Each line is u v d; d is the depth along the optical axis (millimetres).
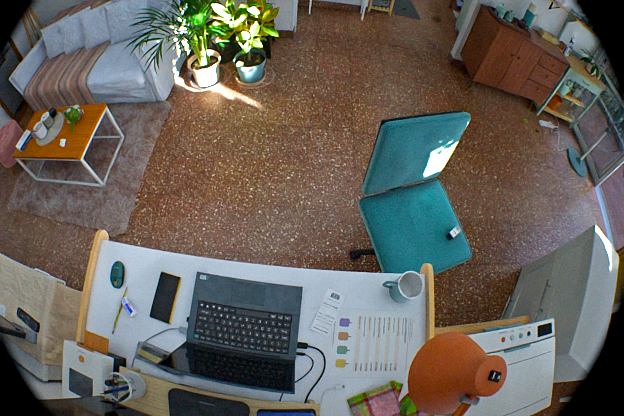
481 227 1827
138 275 860
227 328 804
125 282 843
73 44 1852
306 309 856
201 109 2151
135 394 599
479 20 2023
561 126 2476
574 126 2471
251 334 800
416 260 1232
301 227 1768
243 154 1978
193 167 1914
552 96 2180
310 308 858
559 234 1829
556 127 2447
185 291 853
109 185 1781
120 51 1891
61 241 1591
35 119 1597
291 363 737
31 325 675
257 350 780
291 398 727
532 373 597
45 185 1740
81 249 1587
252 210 1800
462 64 2538
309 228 1768
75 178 1799
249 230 1741
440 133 1088
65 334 807
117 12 1717
